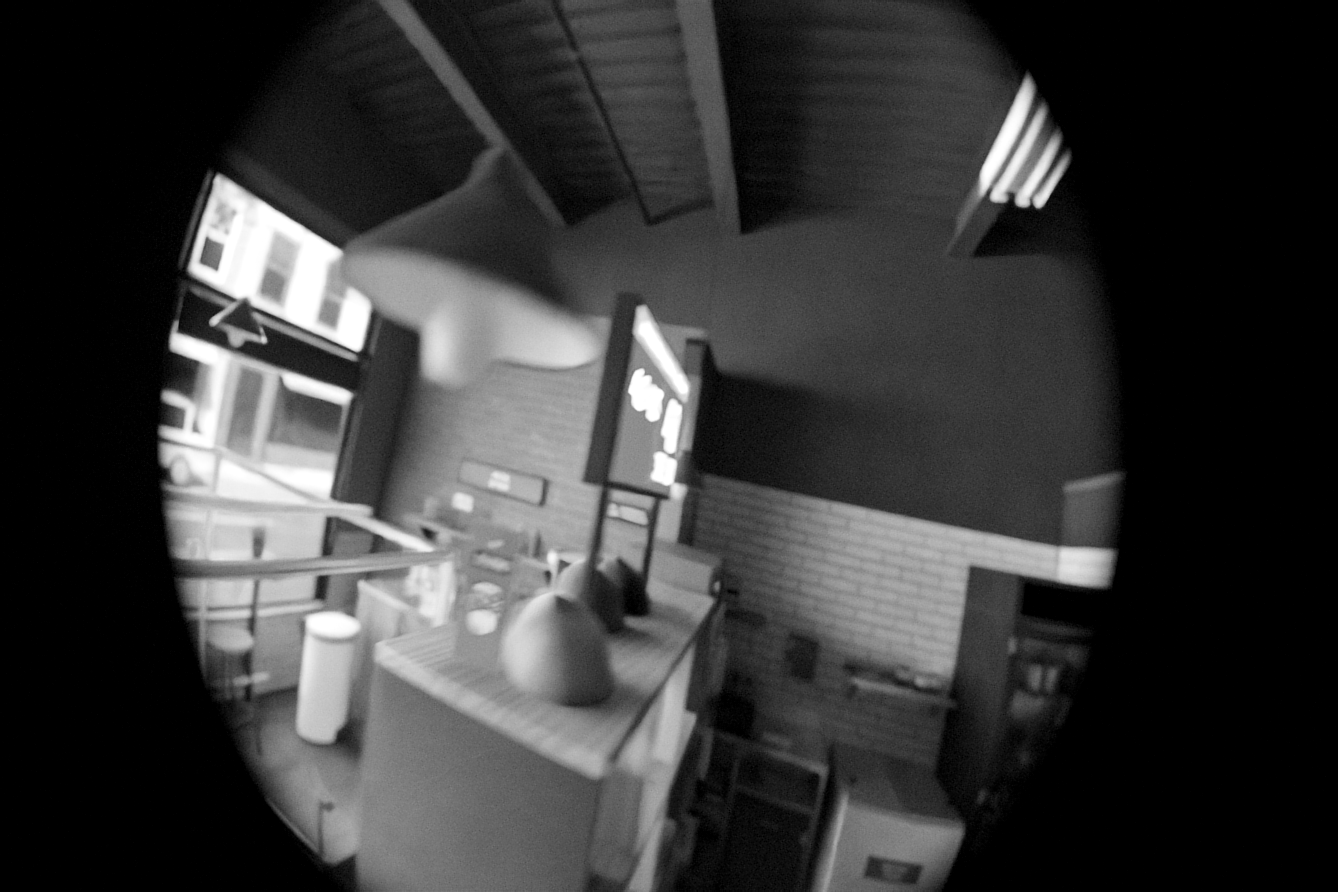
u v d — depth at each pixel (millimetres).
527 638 698
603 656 727
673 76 2372
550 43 2303
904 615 2502
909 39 1744
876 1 1637
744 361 3014
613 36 2181
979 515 2449
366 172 3204
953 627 2409
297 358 2968
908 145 2363
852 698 2519
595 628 753
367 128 3132
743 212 3173
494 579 713
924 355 2672
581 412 3330
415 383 3873
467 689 623
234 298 2430
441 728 620
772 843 2177
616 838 910
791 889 2105
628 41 2169
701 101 2121
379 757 646
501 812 573
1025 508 2369
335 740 2674
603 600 1047
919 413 2636
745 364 3009
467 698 614
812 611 2664
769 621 2731
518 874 553
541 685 660
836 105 2240
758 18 1927
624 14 2023
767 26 1927
